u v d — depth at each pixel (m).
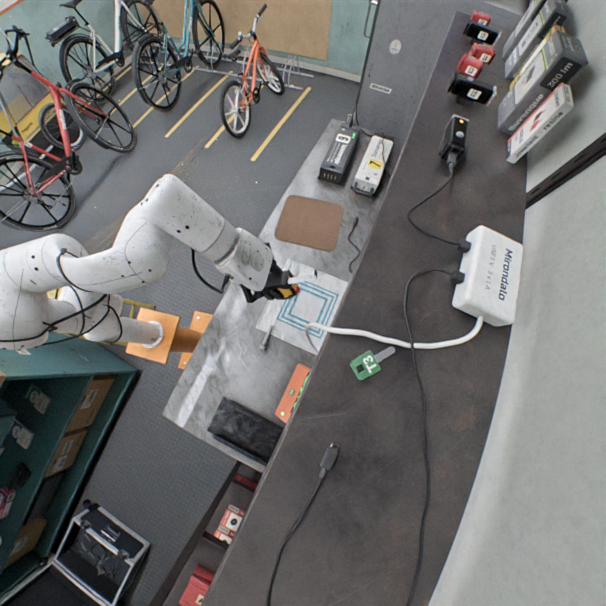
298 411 0.219
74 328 0.494
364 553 0.183
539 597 0.110
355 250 0.771
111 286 0.269
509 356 0.238
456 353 0.231
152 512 1.292
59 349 1.111
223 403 0.642
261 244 0.412
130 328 0.702
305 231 0.789
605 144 0.181
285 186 1.939
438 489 0.196
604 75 0.204
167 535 1.255
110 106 2.373
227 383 0.662
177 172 2.015
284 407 0.581
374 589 0.173
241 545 0.186
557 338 0.188
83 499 1.300
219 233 0.316
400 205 0.280
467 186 0.290
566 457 0.141
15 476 0.895
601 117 0.200
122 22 2.031
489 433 0.219
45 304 0.367
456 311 0.243
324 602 0.171
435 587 0.171
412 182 0.291
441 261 0.259
